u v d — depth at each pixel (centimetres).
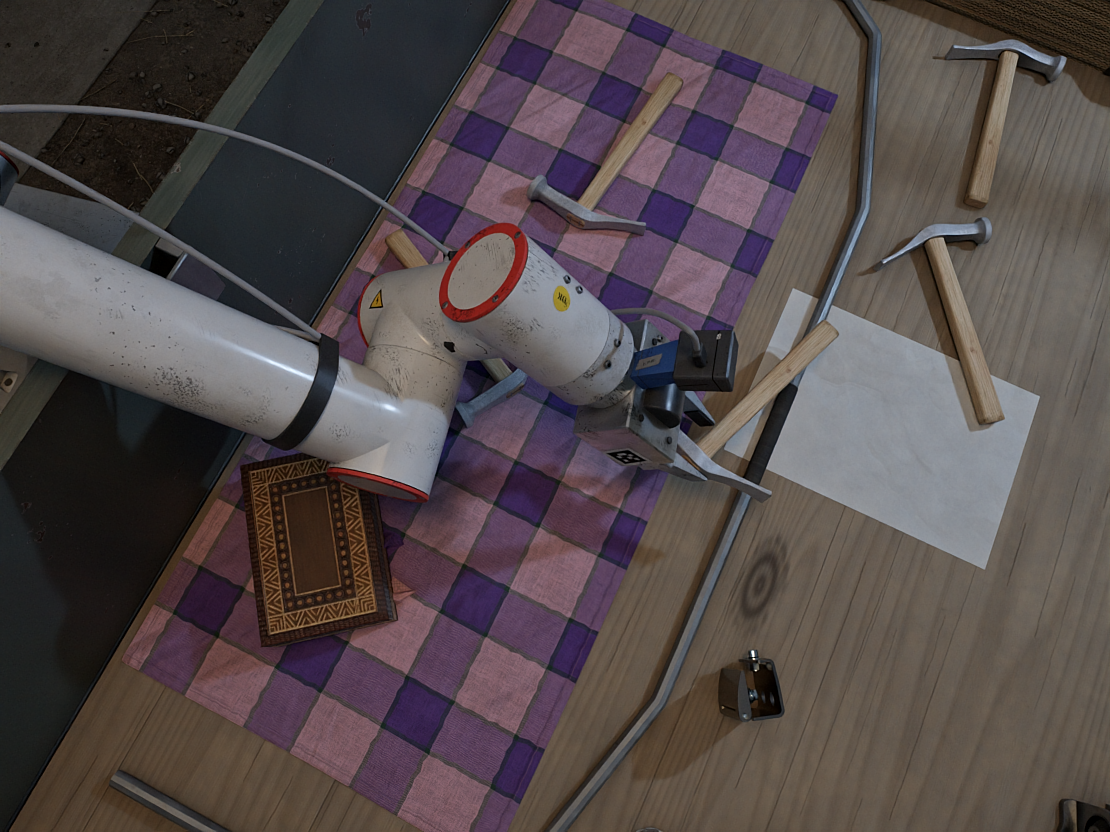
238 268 72.7
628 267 94.0
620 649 82.2
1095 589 84.7
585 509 86.0
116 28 166.0
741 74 101.7
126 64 164.3
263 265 76.5
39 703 72.5
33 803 77.2
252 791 77.9
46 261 46.3
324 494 80.4
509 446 87.8
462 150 98.0
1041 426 89.6
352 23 72.5
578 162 97.8
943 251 93.0
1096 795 79.0
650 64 101.9
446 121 99.1
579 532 85.3
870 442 88.7
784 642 82.7
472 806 77.8
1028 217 96.9
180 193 61.7
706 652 82.3
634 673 81.6
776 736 80.1
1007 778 79.4
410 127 93.5
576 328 58.7
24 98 161.0
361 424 58.2
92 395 61.3
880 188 97.6
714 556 83.7
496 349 59.0
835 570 84.8
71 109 47.4
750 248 95.0
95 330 47.9
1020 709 81.2
